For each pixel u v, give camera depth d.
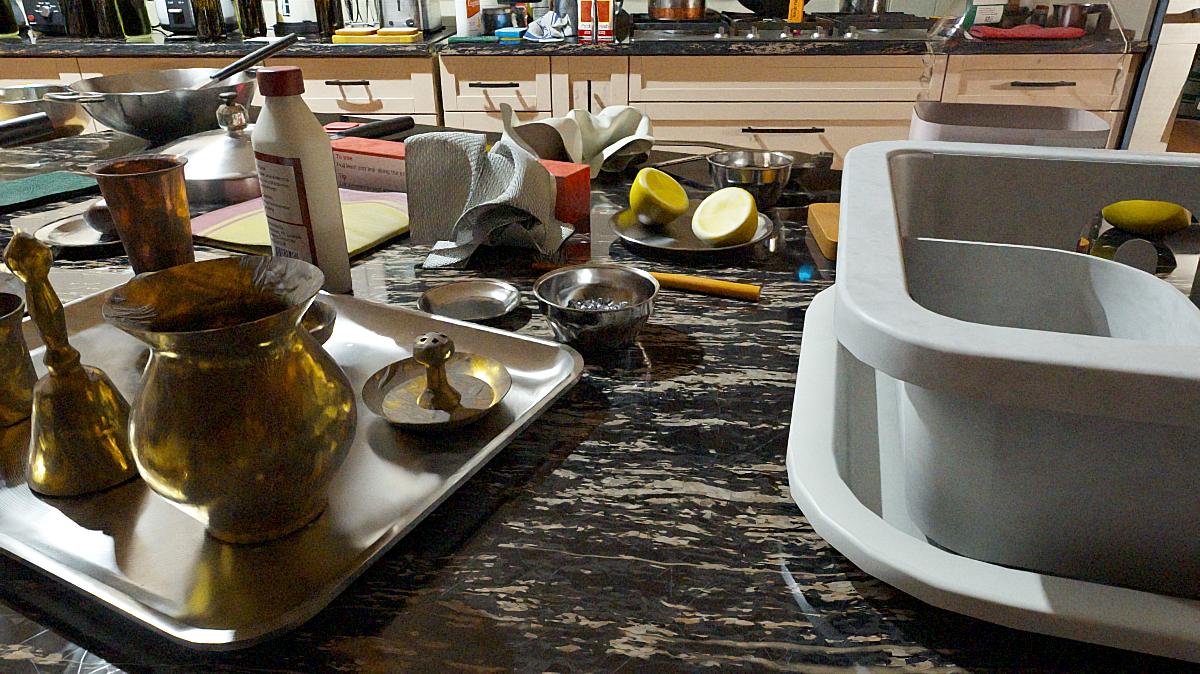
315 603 0.301
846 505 0.336
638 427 0.449
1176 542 0.302
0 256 0.708
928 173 0.518
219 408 0.316
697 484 0.400
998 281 0.389
